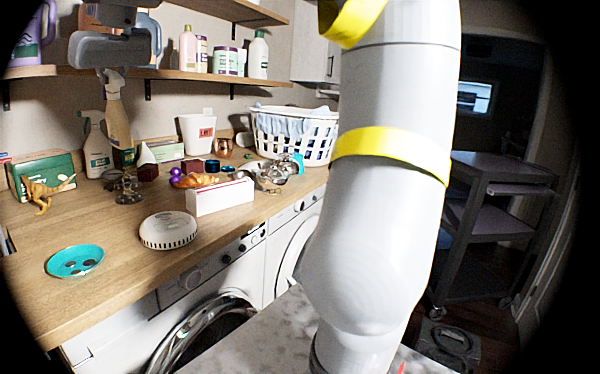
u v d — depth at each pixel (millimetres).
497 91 5234
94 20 680
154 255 539
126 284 449
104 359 494
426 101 199
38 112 811
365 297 179
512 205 2424
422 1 181
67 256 483
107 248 542
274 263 1096
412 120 202
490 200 3847
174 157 1182
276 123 1243
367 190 210
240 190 800
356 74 220
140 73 776
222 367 443
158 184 919
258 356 471
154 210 731
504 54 4104
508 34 2093
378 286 177
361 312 181
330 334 304
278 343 503
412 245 192
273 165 900
